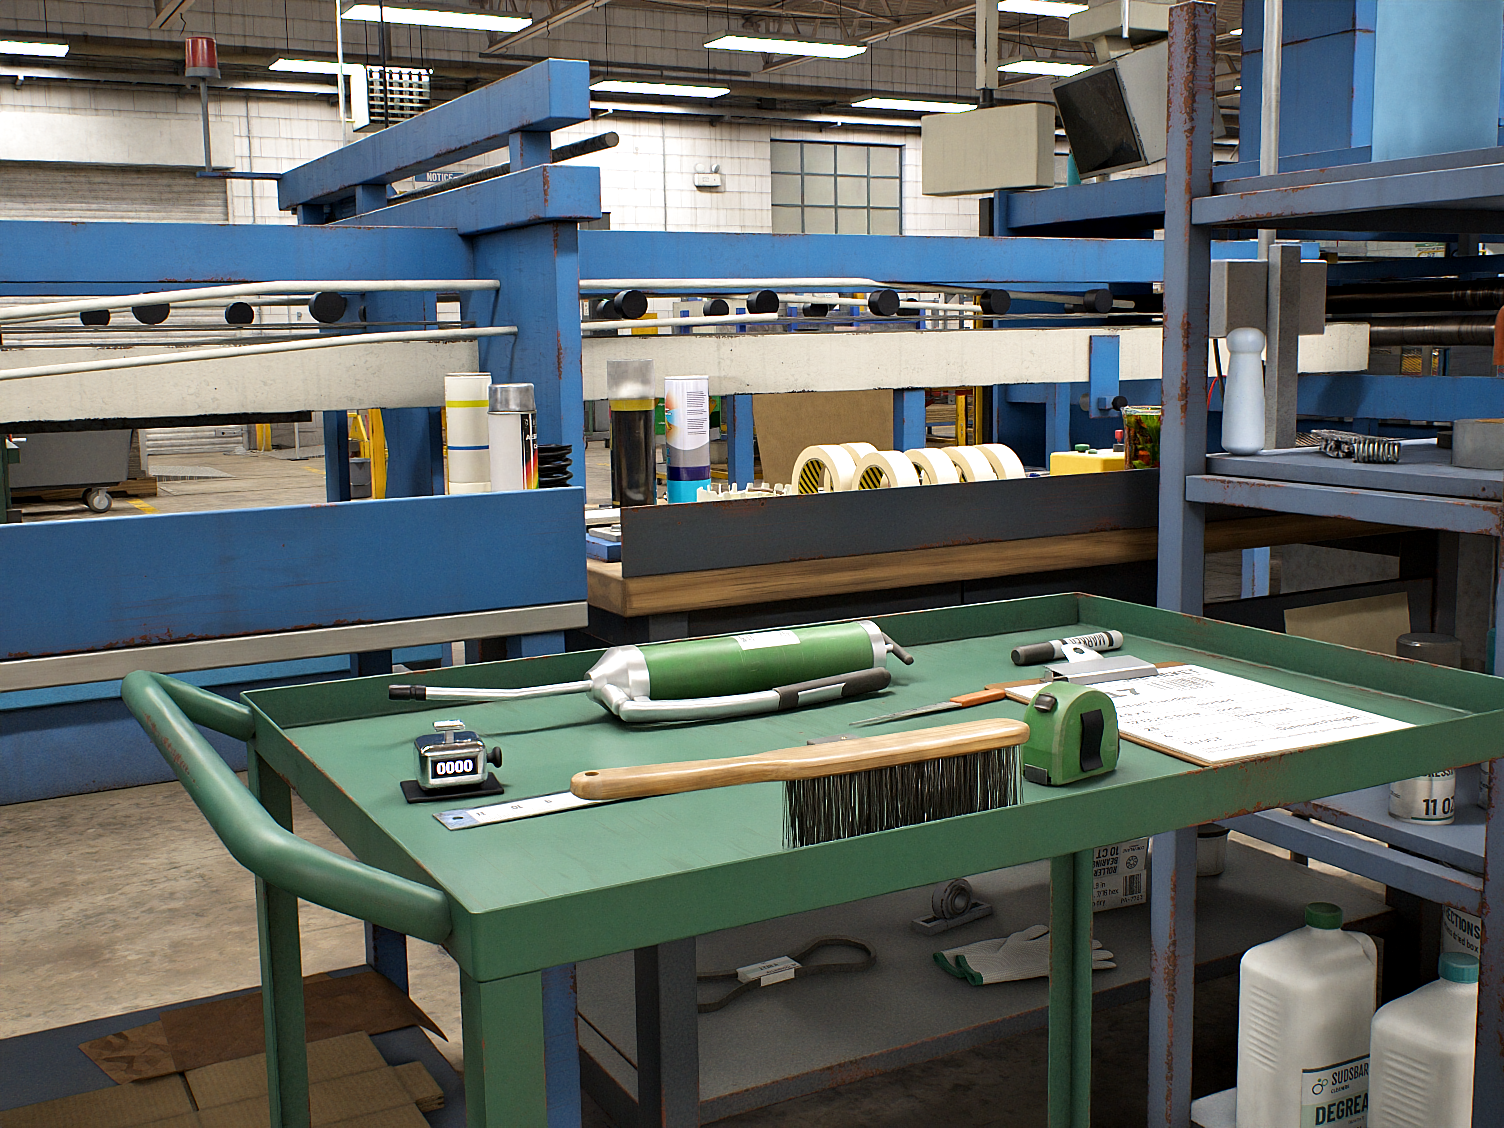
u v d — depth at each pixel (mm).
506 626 1626
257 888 1364
